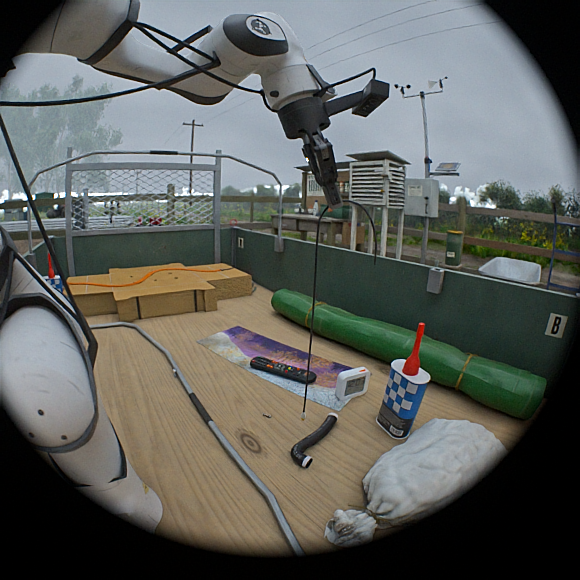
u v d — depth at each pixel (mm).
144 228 1575
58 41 172
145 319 1084
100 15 177
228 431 515
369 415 559
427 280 807
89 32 187
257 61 333
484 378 491
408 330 793
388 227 3762
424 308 815
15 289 194
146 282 1249
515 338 534
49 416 117
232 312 1239
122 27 211
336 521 254
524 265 1921
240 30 293
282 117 408
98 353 757
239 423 546
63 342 176
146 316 1092
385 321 950
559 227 5542
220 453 443
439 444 321
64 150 38573
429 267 801
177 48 357
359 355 862
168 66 346
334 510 294
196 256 1790
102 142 37191
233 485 359
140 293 1089
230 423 543
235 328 1071
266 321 1154
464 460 267
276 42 324
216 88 382
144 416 520
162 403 583
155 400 590
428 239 6879
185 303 1191
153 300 1108
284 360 842
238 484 363
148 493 270
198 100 406
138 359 773
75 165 1282
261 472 398
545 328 452
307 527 261
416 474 272
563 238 5264
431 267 797
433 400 570
